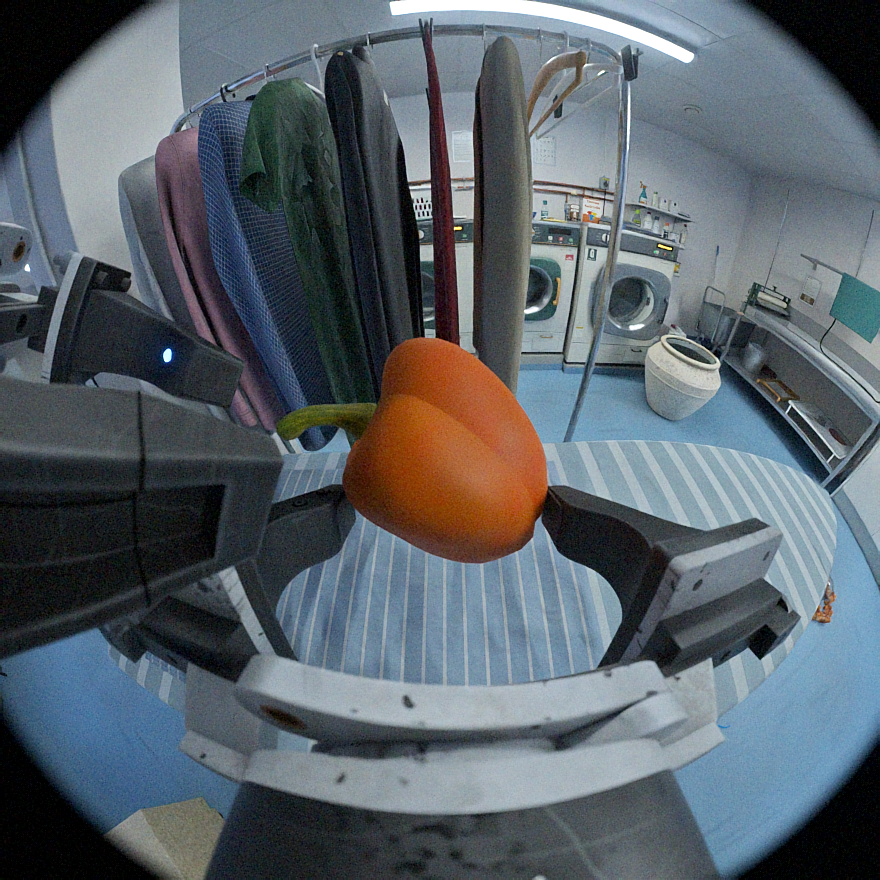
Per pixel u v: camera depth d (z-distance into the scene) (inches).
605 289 20.11
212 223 9.24
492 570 9.72
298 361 19.15
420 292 28.99
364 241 10.71
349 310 19.34
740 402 70.83
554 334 78.37
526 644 7.60
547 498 4.25
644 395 74.95
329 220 14.45
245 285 12.01
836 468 31.53
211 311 13.02
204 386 2.93
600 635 7.40
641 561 2.41
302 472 13.74
